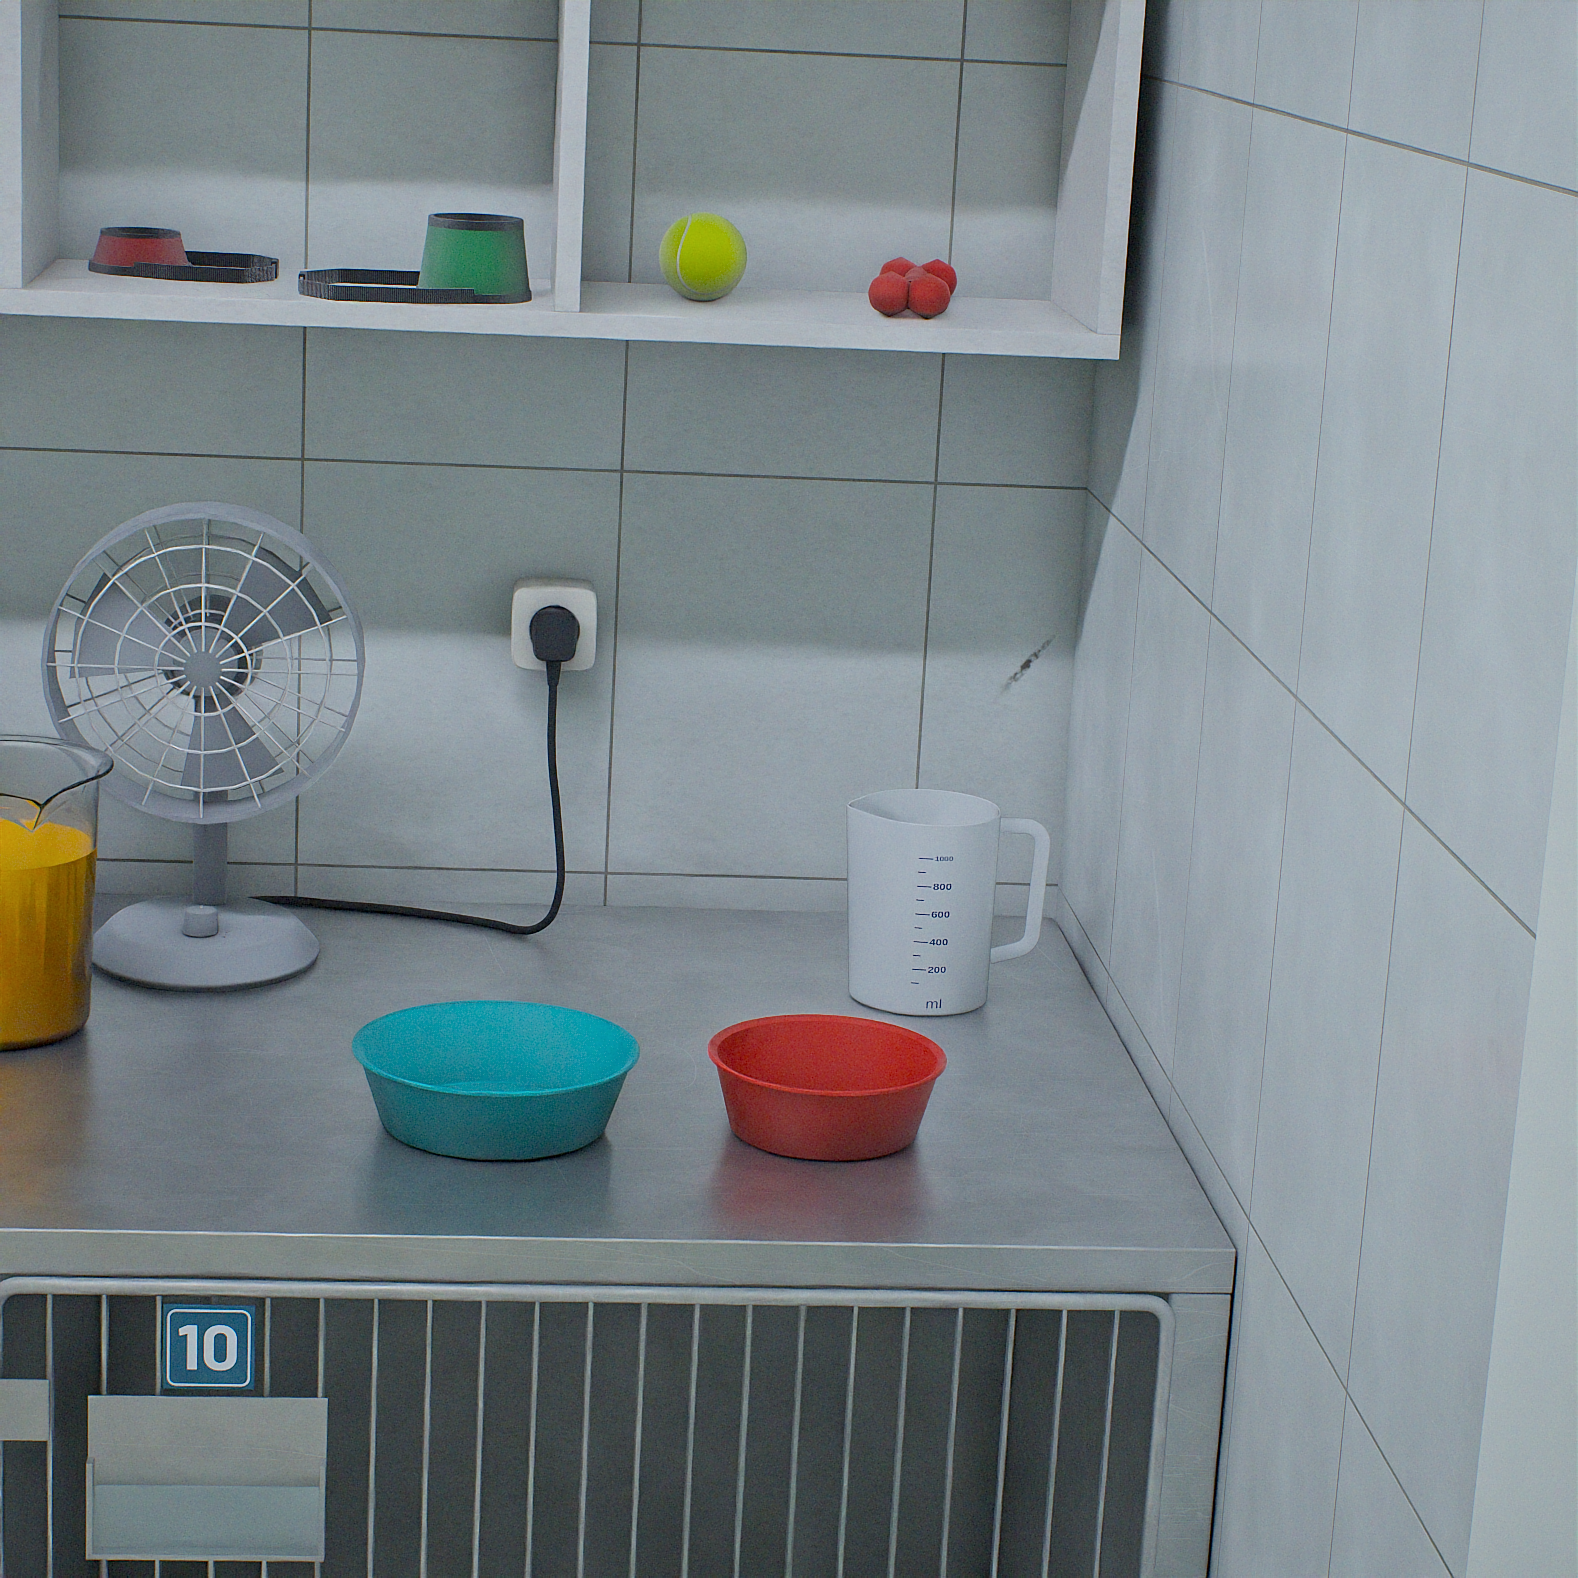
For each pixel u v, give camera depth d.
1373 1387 1.816
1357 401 1.908
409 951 2.646
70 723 2.557
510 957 2.644
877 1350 2.899
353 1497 2.894
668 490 2.718
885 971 2.551
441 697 2.745
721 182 2.661
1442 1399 1.689
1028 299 2.703
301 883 2.774
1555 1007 0.990
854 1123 2.232
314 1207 2.123
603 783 2.773
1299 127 2.063
